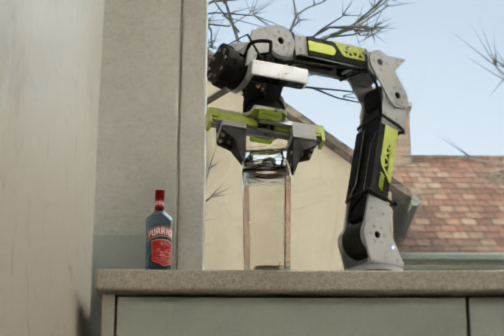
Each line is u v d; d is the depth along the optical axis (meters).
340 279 1.753
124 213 2.243
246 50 2.012
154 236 1.874
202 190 2.346
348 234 2.068
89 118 1.898
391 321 1.752
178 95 2.357
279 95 1.970
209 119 1.946
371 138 2.143
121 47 2.356
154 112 2.312
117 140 2.291
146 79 2.334
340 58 2.119
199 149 2.375
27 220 1.313
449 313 1.757
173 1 2.392
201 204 2.337
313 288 1.747
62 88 1.585
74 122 1.713
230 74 1.988
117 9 2.384
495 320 1.755
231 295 1.767
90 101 1.909
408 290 1.751
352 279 1.753
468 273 1.759
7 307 1.191
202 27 2.463
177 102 2.320
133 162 2.277
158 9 2.385
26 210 1.306
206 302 1.756
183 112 2.400
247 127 1.966
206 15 2.473
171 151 2.286
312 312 1.754
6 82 1.181
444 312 1.758
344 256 2.082
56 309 1.538
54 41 1.506
